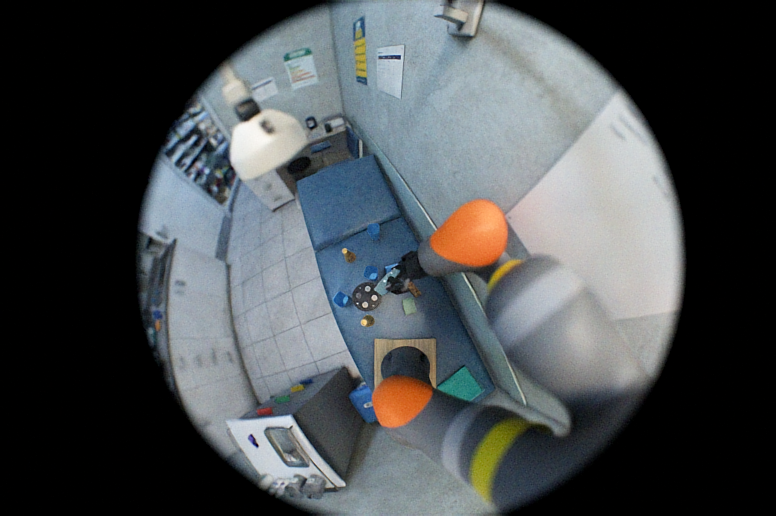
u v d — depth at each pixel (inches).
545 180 7.06
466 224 9.30
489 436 3.56
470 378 24.37
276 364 40.13
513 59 3.35
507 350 4.88
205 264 32.96
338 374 35.67
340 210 33.07
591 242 5.58
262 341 42.22
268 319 46.07
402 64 10.20
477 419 5.06
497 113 7.25
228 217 55.68
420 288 30.42
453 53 5.64
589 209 5.09
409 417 7.32
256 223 60.37
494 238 8.62
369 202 34.75
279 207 65.07
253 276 50.96
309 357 44.00
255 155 4.39
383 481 9.40
